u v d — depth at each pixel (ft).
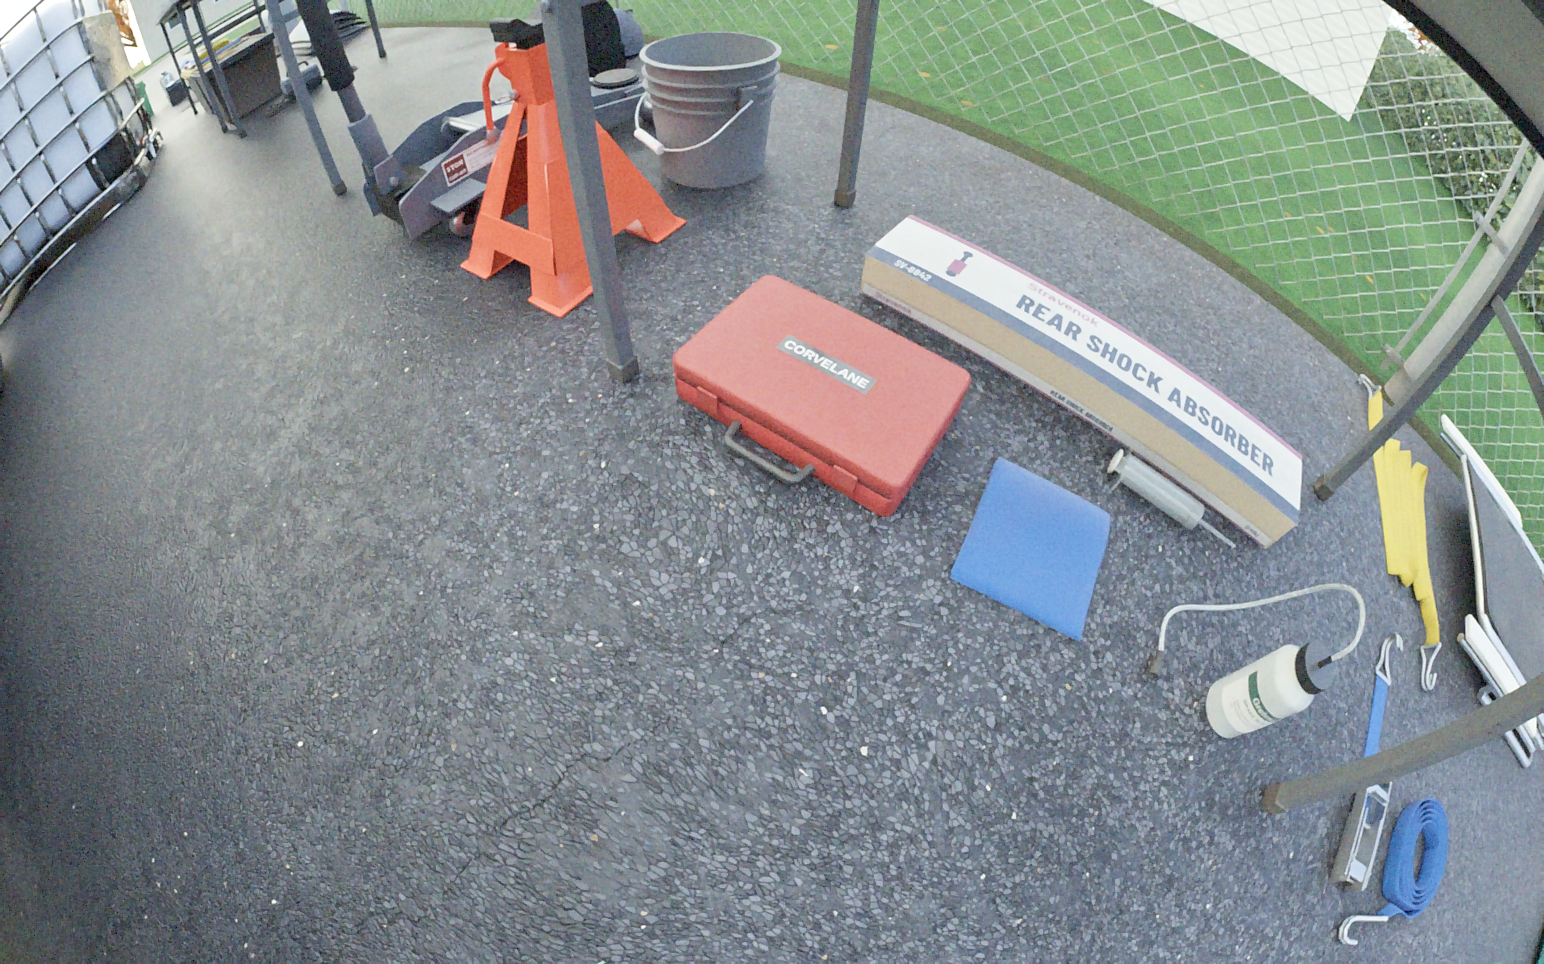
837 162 3.474
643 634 1.877
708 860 1.510
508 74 2.124
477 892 1.410
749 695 1.778
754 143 3.097
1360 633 1.780
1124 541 2.063
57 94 2.588
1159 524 2.103
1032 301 2.425
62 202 3.655
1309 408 2.519
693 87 2.653
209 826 1.359
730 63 3.120
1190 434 2.053
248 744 1.558
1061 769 1.626
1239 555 2.021
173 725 1.536
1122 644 1.843
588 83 1.406
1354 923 1.071
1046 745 1.671
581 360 2.502
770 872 1.493
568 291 2.651
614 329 2.182
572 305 2.667
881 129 3.799
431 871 1.428
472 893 1.406
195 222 3.680
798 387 2.147
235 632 1.781
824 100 4.067
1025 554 2.016
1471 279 1.664
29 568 1.788
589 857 1.499
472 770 1.614
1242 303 2.991
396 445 2.262
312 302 2.812
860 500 2.111
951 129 3.891
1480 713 0.617
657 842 1.534
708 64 3.134
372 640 1.818
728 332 2.293
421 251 3.000
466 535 2.049
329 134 4.295
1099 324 2.373
